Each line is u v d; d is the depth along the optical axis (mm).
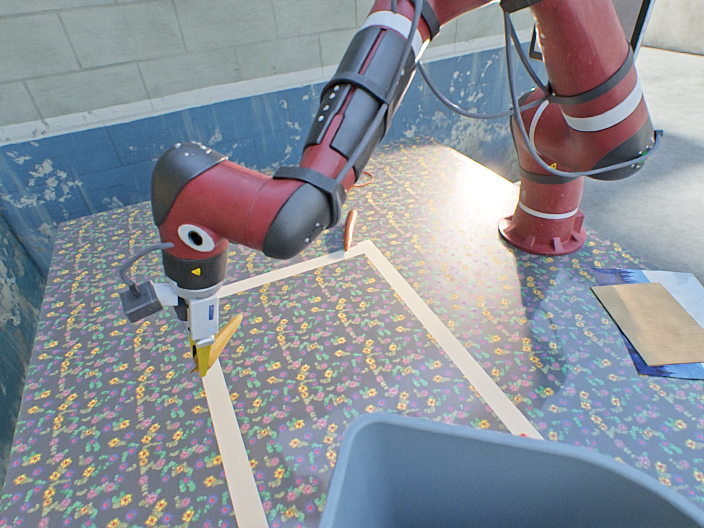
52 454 680
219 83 1872
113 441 691
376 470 452
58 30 1534
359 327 860
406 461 436
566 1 495
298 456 652
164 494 619
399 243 1084
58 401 761
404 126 2439
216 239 476
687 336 786
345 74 492
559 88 610
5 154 1654
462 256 1025
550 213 979
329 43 1999
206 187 451
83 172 1811
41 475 653
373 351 808
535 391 718
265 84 1964
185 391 761
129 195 1946
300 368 786
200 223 469
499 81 2584
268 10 1809
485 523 470
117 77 1689
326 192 445
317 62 2020
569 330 820
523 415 684
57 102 1643
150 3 1614
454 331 835
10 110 1591
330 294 945
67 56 1584
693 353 755
